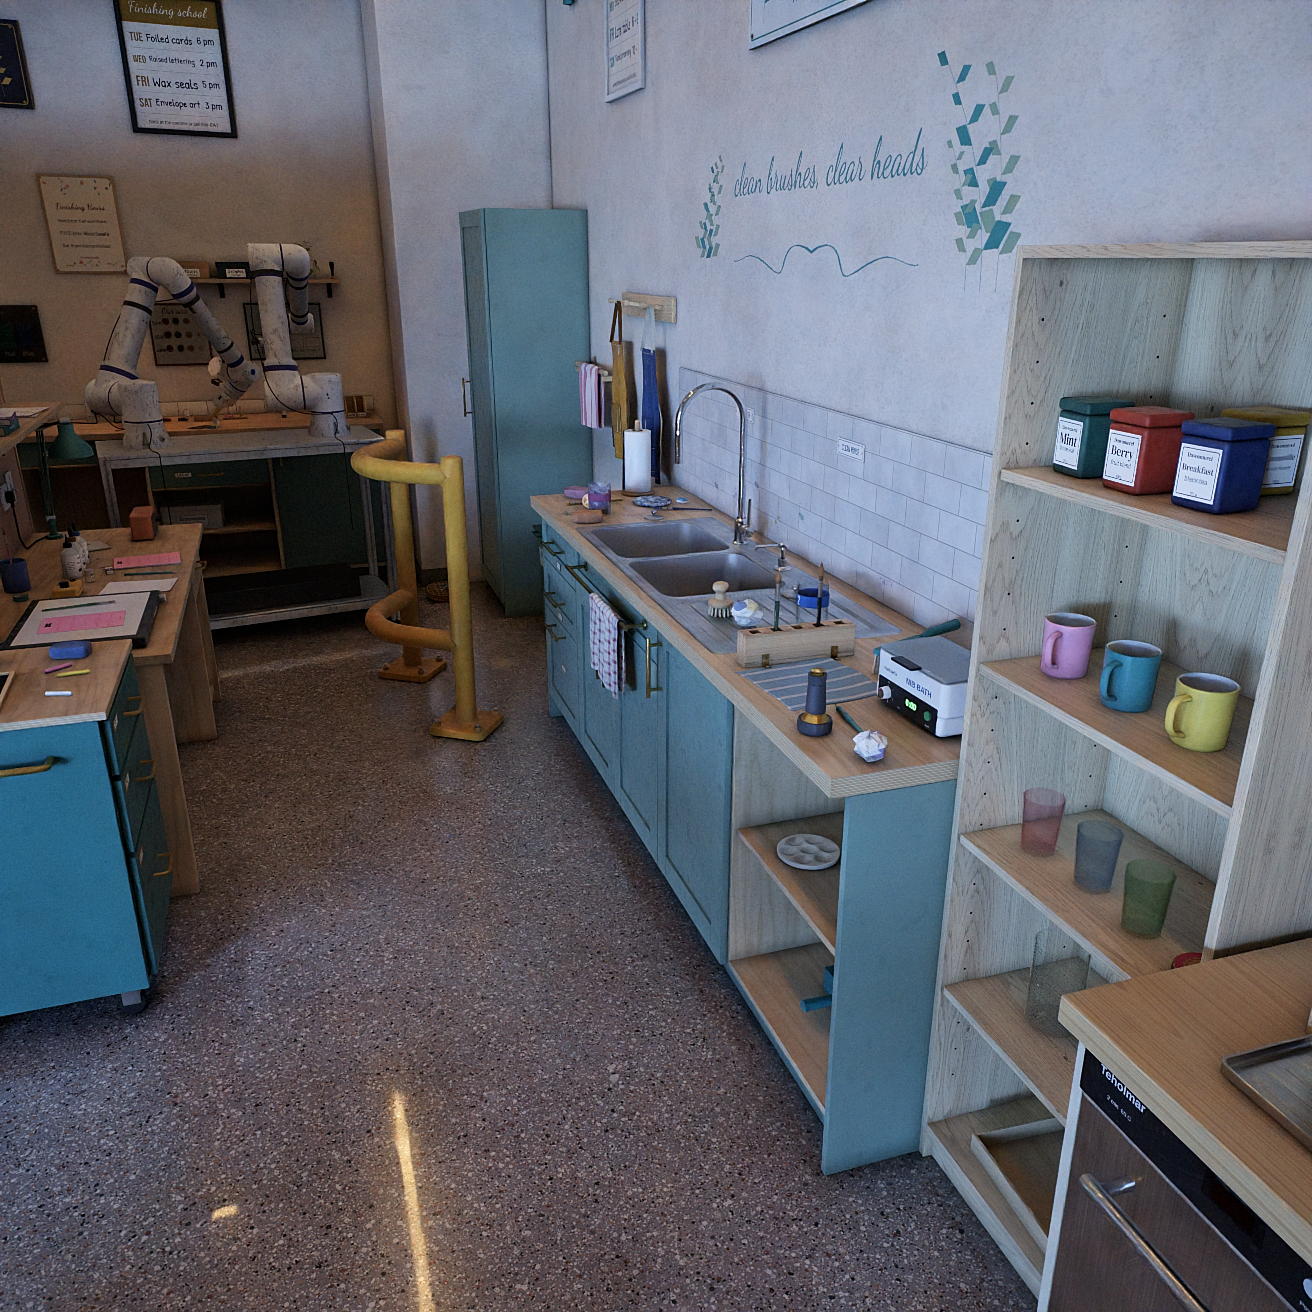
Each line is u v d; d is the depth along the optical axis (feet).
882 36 8.505
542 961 9.565
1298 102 5.222
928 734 6.854
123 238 18.876
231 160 19.012
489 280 16.643
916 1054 7.258
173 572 12.123
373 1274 6.674
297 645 17.216
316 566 18.480
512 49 17.761
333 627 18.043
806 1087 7.671
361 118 19.419
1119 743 5.230
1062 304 5.642
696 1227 6.984
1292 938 4.928
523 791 12.571
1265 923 4.834
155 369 19.709
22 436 11.043
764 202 10.807
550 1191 7.245
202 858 11.190
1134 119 6.181
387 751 13.573
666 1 12.703
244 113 18.845
